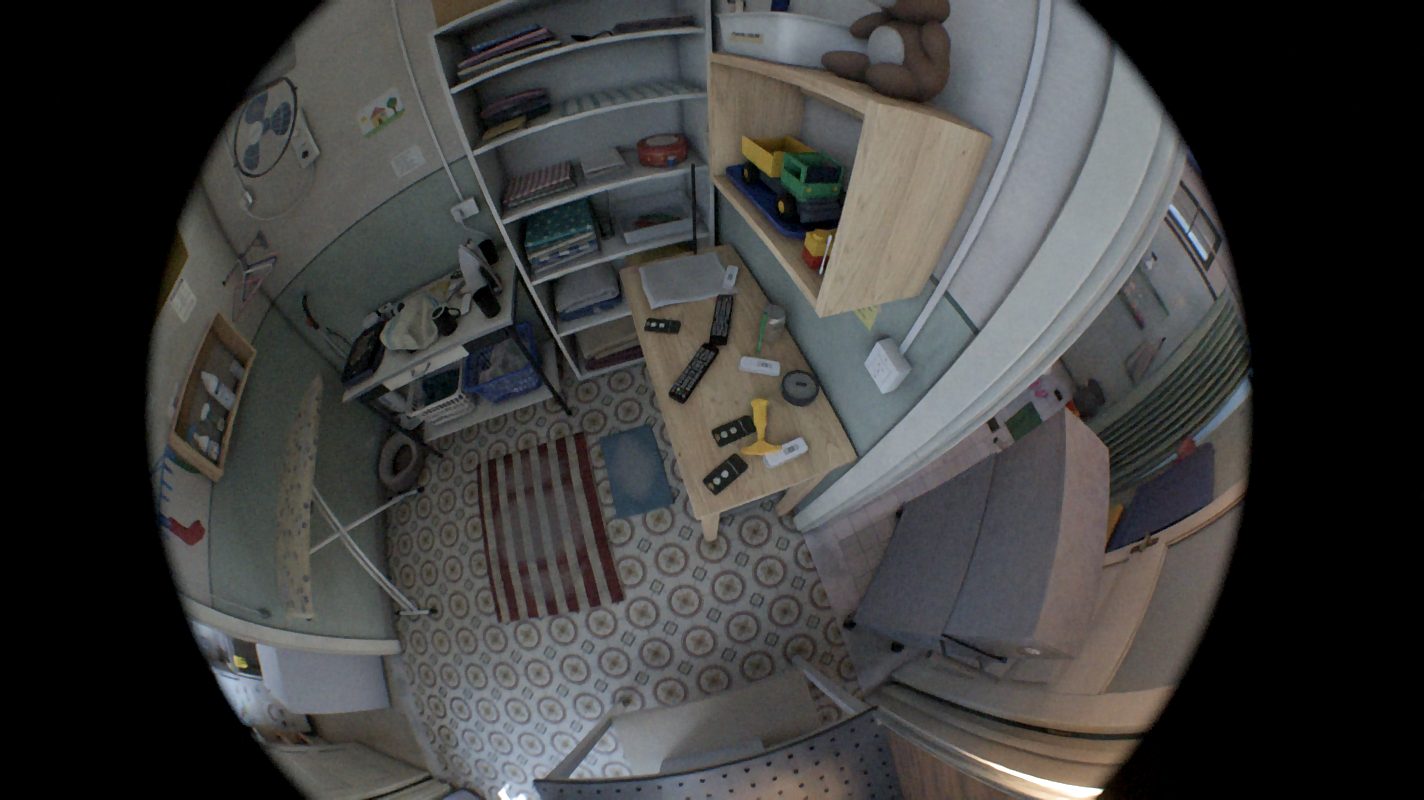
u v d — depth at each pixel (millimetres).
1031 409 1722
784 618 1319
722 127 544
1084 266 175
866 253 366
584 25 627
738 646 1270
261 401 669
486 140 713
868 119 217
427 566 1407
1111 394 1397
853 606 1317
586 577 1425
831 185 468
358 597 1026
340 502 1161
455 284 1245
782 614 1329
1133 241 104
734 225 1169
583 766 949
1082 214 150
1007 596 484
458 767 807
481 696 1088
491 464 1691
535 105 757
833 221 542
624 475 1659
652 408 1833
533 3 425
